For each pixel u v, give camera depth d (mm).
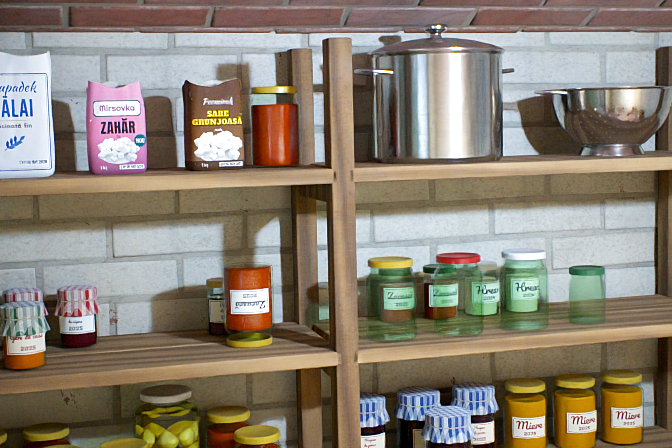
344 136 1762
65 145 1947
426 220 2146
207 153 1789
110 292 1990
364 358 1803
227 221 2037
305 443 2056
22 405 1964
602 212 2252
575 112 1989
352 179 1772
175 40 1983
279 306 2078
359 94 2087
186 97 1799
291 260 2079
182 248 2018
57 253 1958
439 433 1902
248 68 2023
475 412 2072
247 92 2030
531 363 2234
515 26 2143
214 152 1794
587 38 2208
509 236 2199
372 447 2014
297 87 1994
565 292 2242
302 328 1998
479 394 2072
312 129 2009
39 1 1819
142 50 1971
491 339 1864
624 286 2276
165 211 2003
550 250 2227
